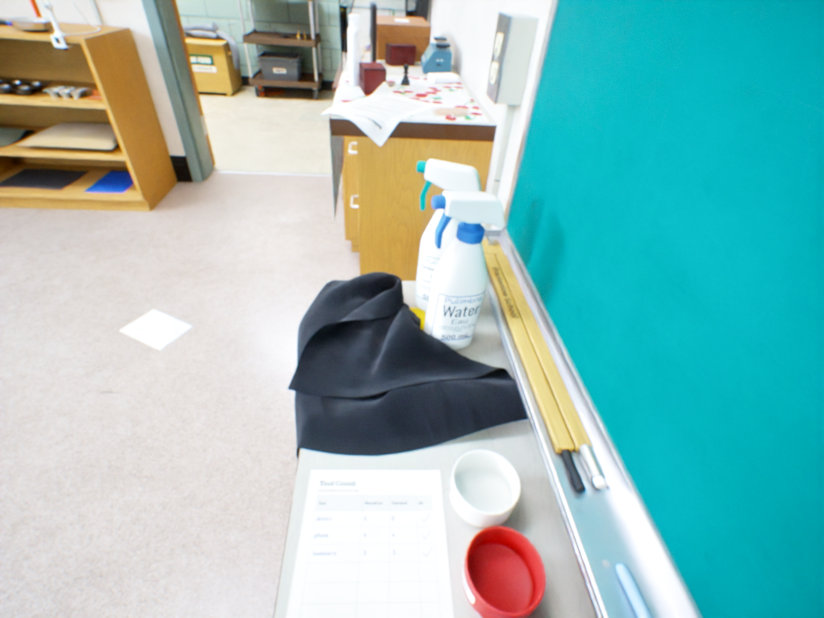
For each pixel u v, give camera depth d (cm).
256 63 451.3
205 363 148.6
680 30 31.4
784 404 23.4
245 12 423.3
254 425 130.1
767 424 24.4
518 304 57.1
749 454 25.5
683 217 30.9
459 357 58.0
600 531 35.2
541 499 44.3
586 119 45.0
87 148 217.8
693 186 30.0
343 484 44.2
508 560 39.3
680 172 31.2
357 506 42.5
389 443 48.0
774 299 24.0
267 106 407.3
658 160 33.6
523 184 63.6
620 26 39.0
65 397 134.5
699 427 29.3
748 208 25.6
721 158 27.6
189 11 420.3
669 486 32.2
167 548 102.3
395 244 96.6
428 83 106.2
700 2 29.6
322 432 48.7
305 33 437.1
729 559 27.0
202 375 144.3
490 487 44.7
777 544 23.8
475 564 38.9
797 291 22.7
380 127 79.6
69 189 227.3
